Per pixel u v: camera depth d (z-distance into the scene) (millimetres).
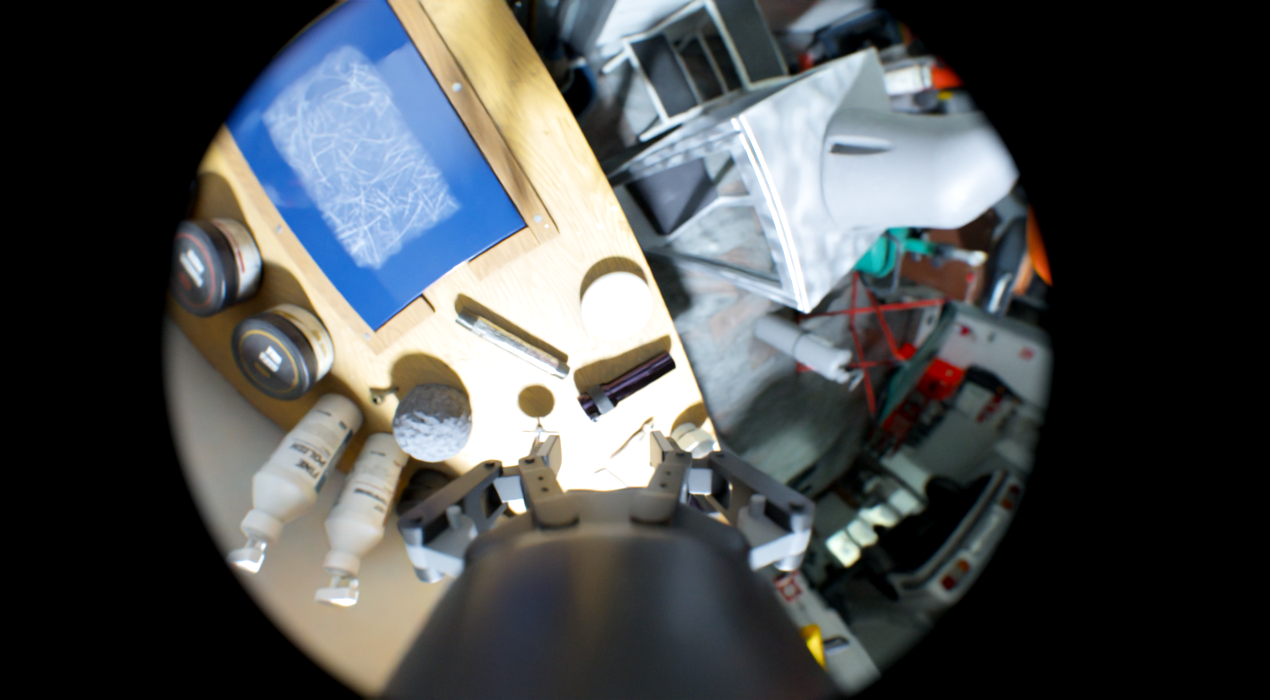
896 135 197
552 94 184
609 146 942
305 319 185
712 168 1093
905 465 3772
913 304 1217
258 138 102
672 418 425
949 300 1043
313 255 171
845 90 248
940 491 1880
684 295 1375
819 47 770
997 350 1568
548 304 279
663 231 952
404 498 267
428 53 130
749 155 290
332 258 180
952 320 1089
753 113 246
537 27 471
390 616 203
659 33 585
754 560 58
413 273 214
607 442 406
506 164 199
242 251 129
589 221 251
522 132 195
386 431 286
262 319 143
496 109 178
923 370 1178
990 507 998
